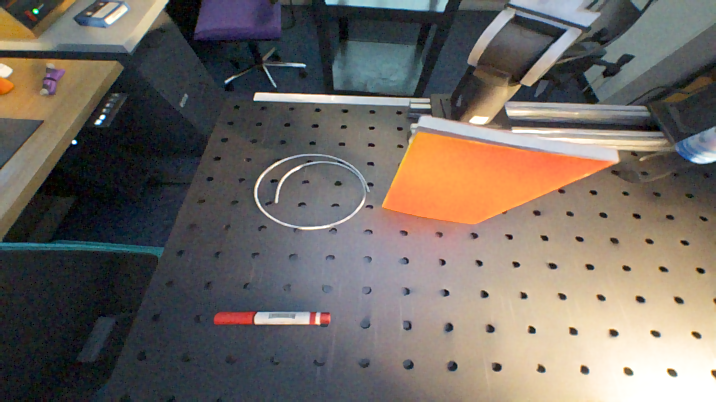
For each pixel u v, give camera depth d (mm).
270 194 383
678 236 363
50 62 705
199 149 1365
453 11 965
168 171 1388
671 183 405
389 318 307
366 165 411
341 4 985
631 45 1393
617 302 320
